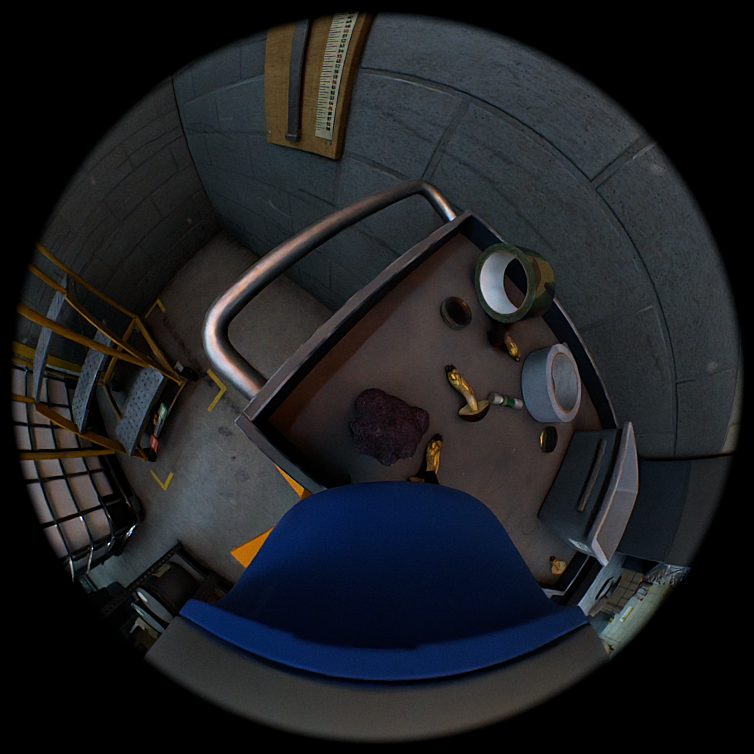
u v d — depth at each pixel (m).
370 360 0.213
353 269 0.637
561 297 0.271
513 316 0.210
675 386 0.115
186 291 0.893
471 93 0.073
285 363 0.154
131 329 0.651
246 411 0.142
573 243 0.183
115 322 0.583
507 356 0.253
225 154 0.341
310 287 0.965
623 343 0.208
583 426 0.281
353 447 0.196
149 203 0.367
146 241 0.517
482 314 0.254
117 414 0.554
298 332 1.007
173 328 0.849
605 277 0.173
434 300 0.241
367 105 0.148
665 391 0.144
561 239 0.194
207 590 0.485
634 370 0.209
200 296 0.913
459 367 0.233
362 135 0.217
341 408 0.200
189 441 0.793
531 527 0.224
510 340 0.230
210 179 0.514
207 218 0.807
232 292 0.137
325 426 0.194
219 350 0.138
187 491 0.736
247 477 0.841
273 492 0.857
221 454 0.829
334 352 0.207
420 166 0.238
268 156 0.330
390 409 0.160
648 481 0.192
